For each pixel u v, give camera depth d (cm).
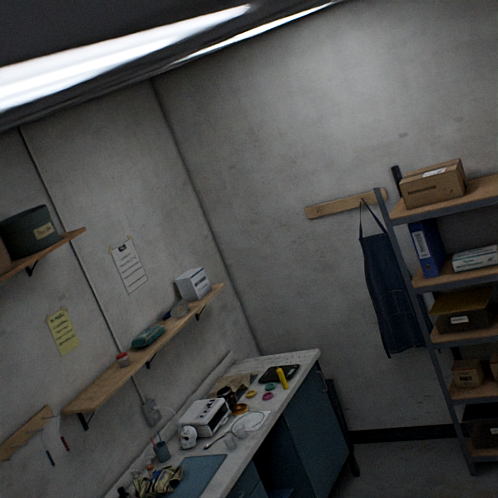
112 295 391.3
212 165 464.3
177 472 365.1
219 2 88.6
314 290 468.1
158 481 353.5
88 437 357.0
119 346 386.2
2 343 325.1
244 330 494.3
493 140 386.5
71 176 382.8
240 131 446.8
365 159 420.2
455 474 431.5
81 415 354.9
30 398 332.1
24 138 358.5
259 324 496.6
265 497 369.9
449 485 424.2
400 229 427.6
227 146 454.5
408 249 430.3
